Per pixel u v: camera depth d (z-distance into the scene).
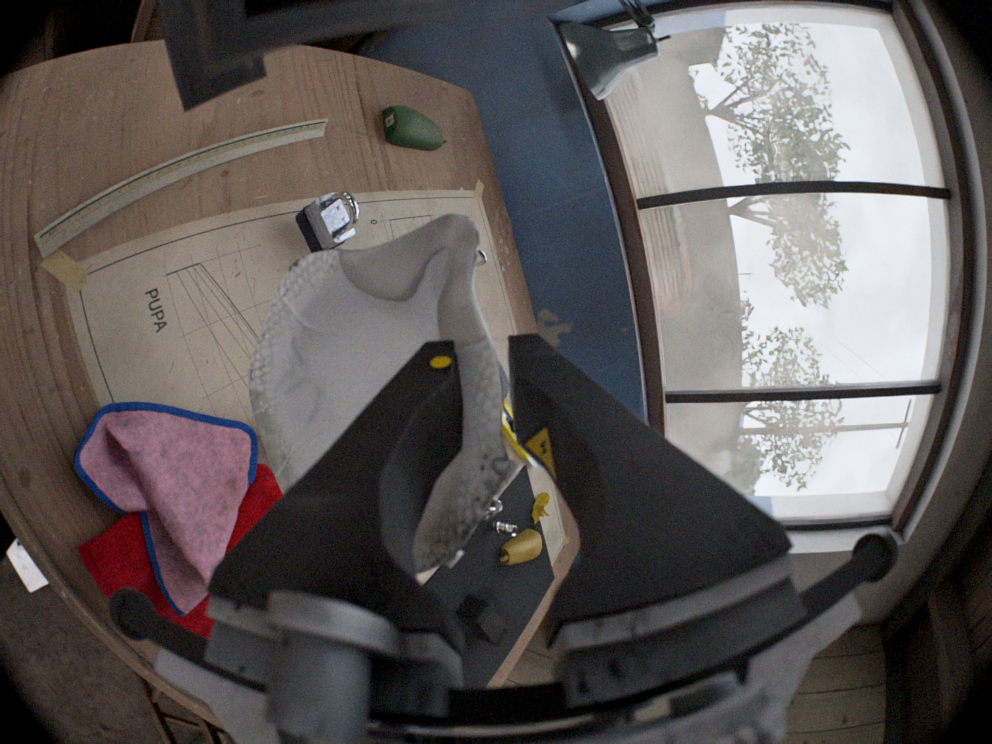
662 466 0.056
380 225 0.375
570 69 0.492
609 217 0.593
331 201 0.263
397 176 0.393
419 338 0.146
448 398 0.084
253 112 0.218
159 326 0.178
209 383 0.218
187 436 0.195
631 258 0.653
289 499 0.053
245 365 0.247
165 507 0.156
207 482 0.199
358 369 0.156
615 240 0.608
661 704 0.682
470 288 0.100
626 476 0.055
